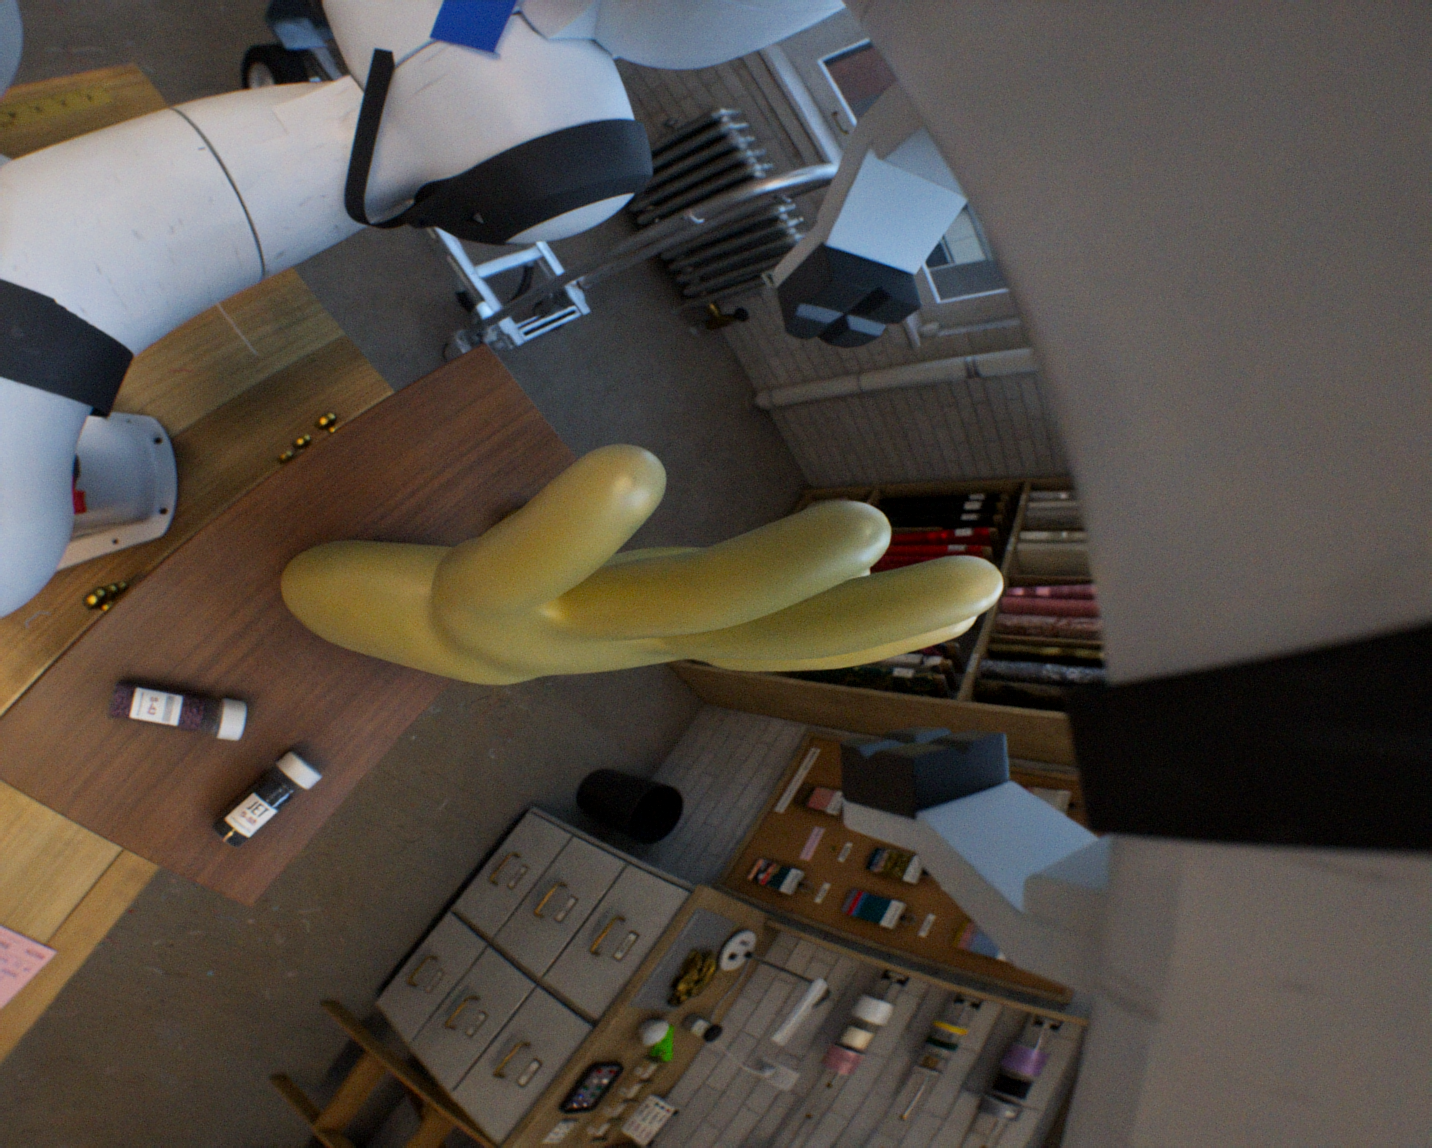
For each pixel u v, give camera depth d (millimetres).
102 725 214
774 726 2178
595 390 1925
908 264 81
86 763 204
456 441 379
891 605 133
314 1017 1139
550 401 1791
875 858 1519
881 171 65
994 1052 952
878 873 1498
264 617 289
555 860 1464
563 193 193
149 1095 730
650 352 2105
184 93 757
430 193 202
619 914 1244
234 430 459
